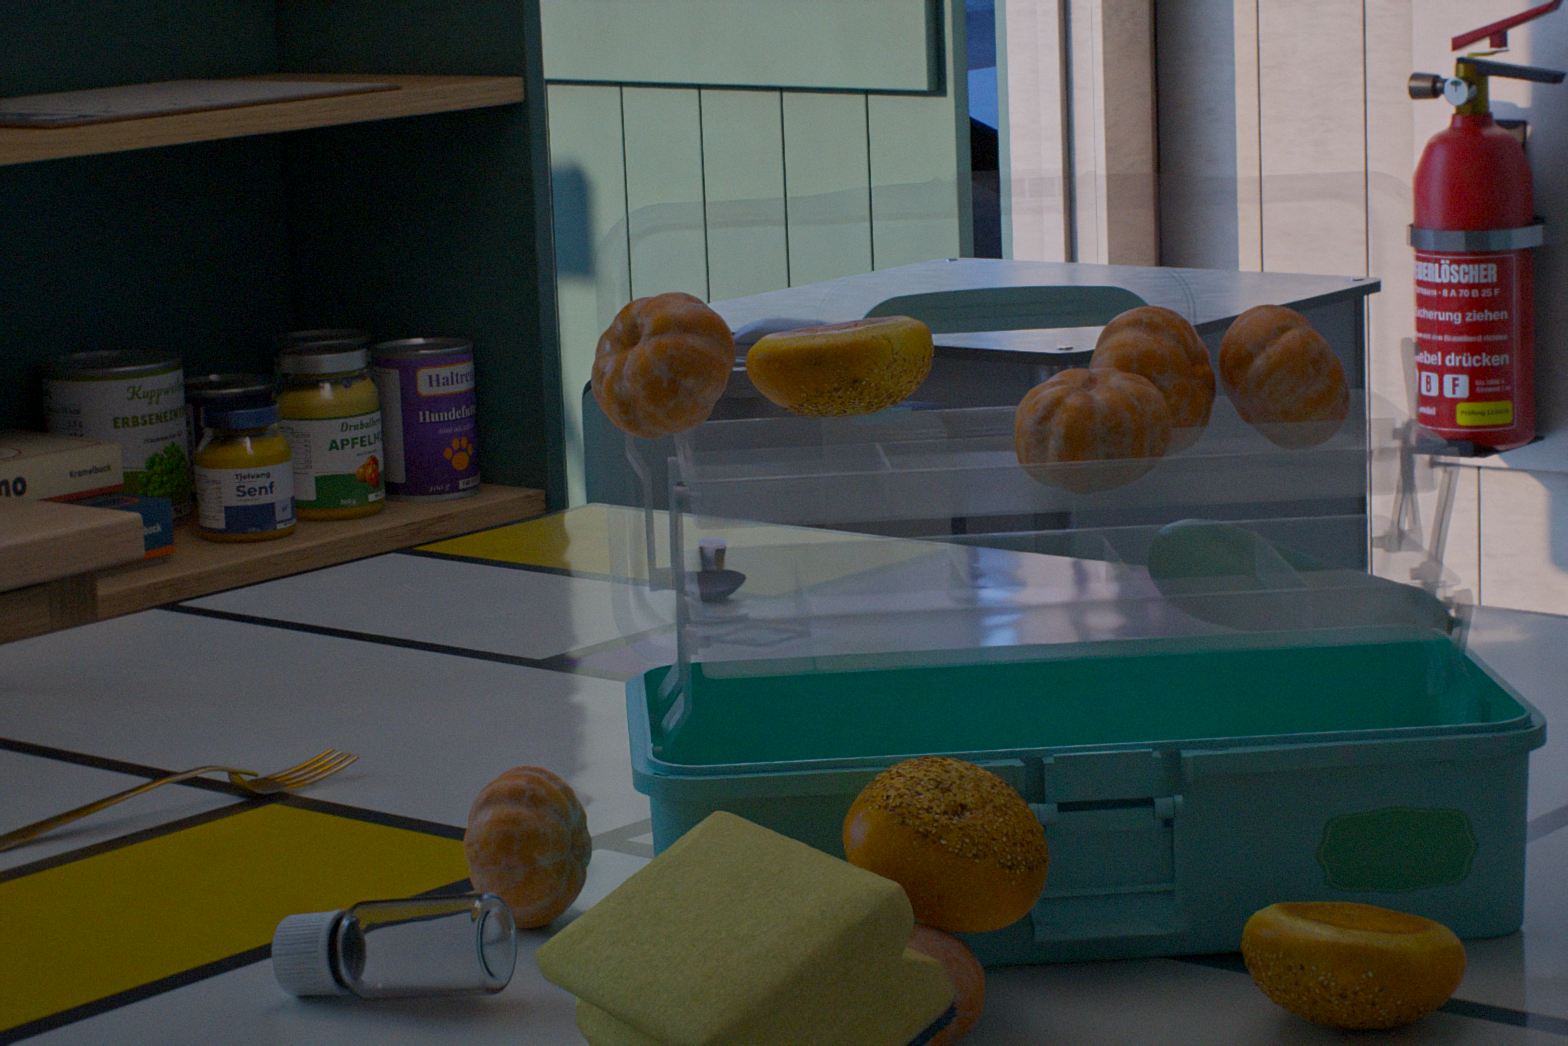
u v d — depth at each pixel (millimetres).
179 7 2832
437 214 2833
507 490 2813
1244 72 3779
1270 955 1294
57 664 1982
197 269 2868
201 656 1987
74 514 2206
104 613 2494
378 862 1578
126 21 2795
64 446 2572
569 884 1465
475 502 2769
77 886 1560
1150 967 1394
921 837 1310
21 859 1605
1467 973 1371
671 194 4138
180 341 2861
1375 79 3687
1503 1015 1323
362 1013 1378
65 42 2753
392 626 2042
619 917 1278
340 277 2909
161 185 2834
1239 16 3772
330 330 2899
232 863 1585
